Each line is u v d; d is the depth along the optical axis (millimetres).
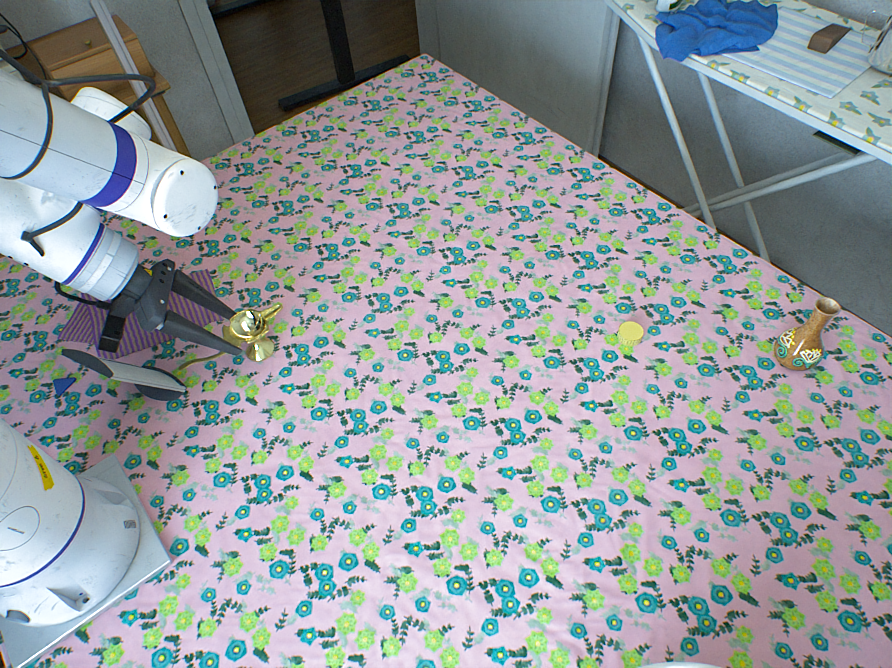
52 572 761
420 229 1228
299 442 964
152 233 1271
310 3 3432
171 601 834
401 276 1157
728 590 798
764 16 1385
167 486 934
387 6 3356
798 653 751
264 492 919
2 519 667
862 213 1706
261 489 922
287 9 3407
